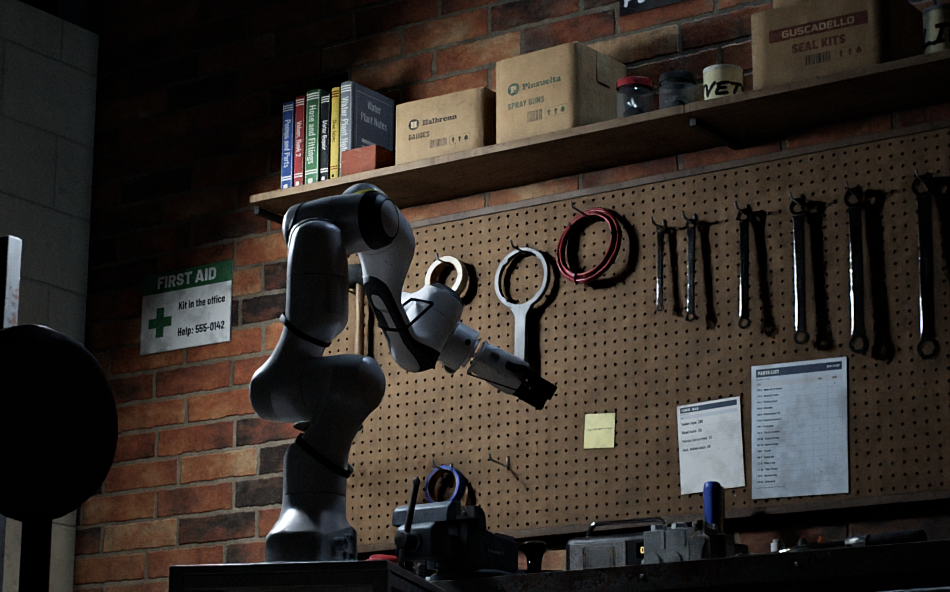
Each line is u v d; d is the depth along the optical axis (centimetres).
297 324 393.8
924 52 446.4
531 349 503.6
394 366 524.8
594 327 495.1
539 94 492.2
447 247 523.1
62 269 585.6
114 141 597.8
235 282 562.5
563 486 491.2
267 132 566.8
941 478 441.2
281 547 376.6
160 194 583.9
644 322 488.0
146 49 598.0
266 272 557.2
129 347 578.9
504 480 500.5
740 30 492.4
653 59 504.0
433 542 412.2
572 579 405.5
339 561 366.2
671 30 502.8
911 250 455.1
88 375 241.5
